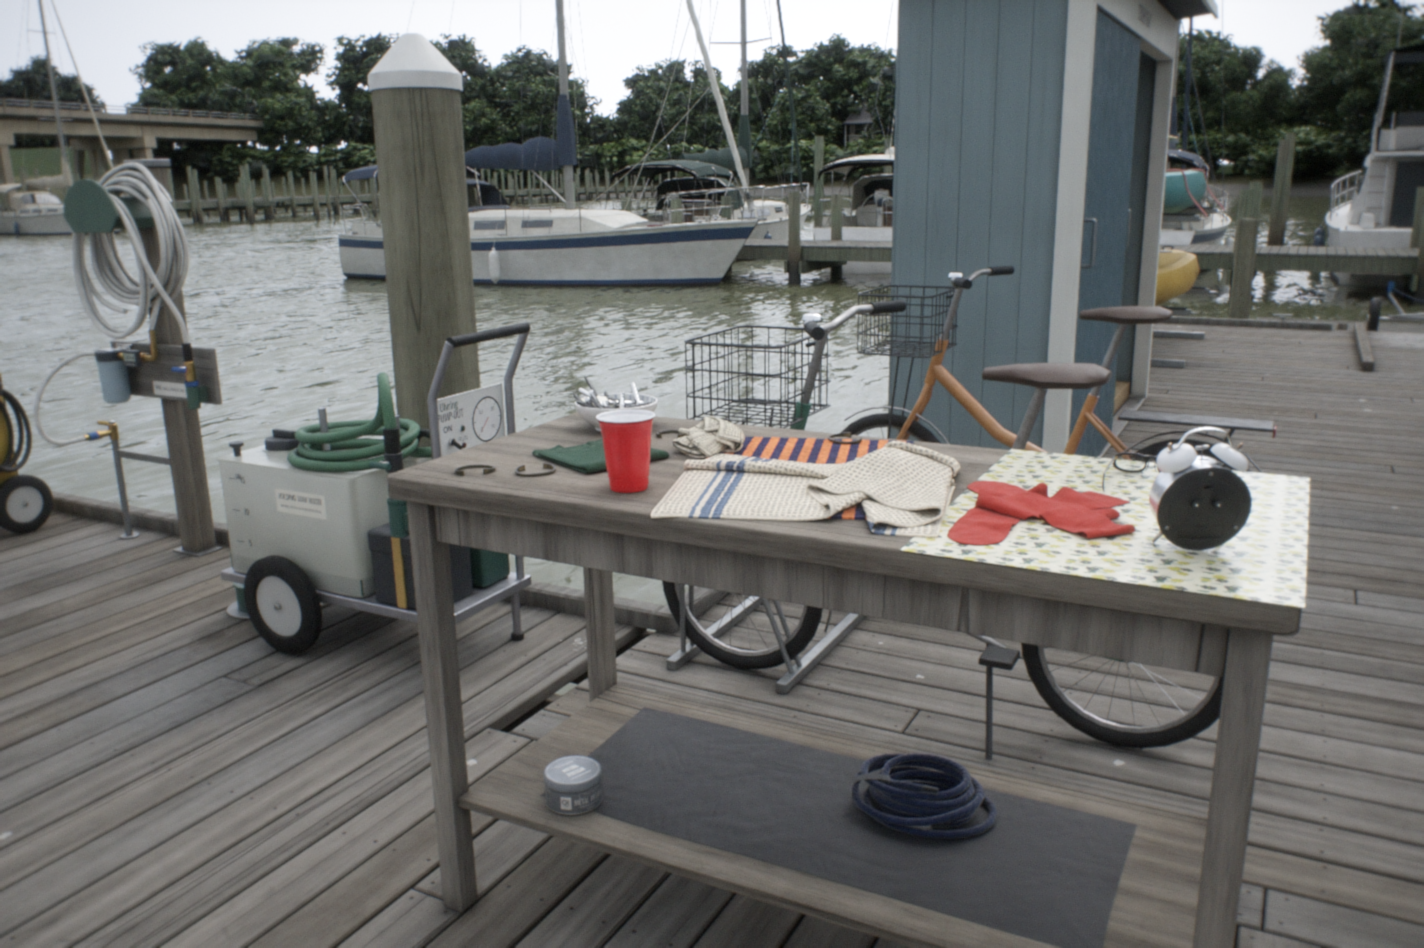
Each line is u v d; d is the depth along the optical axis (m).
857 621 3.454
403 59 3.575
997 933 1.674
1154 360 7.908
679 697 2.996
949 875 1.815
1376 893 2.126
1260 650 1.327
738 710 2.917
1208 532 1.449
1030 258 4.407
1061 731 2.776
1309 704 2.886
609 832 1.955
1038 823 1.955
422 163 3.631
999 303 4.505
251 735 2.828
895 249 4.666
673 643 3.347
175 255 3.832
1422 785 2.495
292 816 2.458
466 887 2.126
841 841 1.915
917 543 1.512
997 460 1.943
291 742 2.789
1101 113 4.502
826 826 1.960
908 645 3.303
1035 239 4.381
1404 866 2.205
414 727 2.855
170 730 2.872
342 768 2.660
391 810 2.478
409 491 1.892
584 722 2.354
